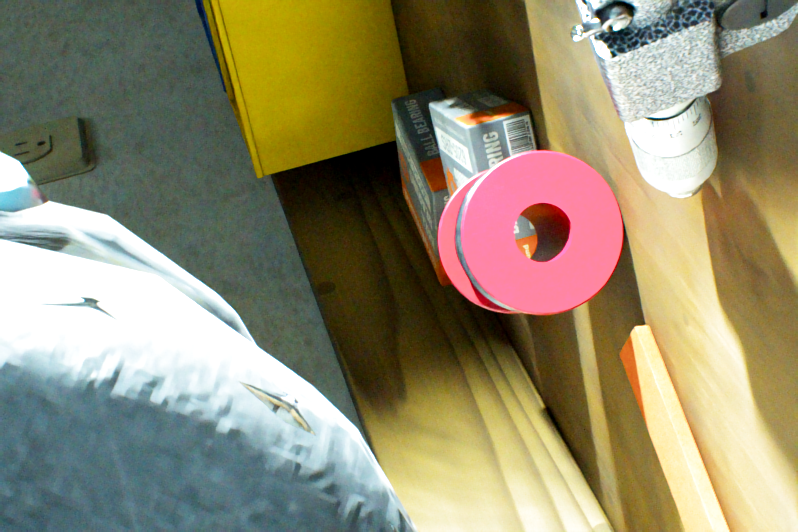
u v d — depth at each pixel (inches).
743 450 13.01
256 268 27.56
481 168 17.43
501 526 19.69
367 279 25.08
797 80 9.69
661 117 9.84
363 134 26.49
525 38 16.69
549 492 20.07
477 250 14.58
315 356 24.98
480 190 14.60
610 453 18.32
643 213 14.02
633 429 16.80
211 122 32.82
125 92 34.84
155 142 32.47
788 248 10.66
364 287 24.90
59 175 31.79
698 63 8.81
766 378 11.90
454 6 20.17
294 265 27.43
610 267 14.72
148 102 34.19
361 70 25.91
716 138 11.50
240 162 31.07
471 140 17.33
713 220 12.10
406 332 23.64
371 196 27.33
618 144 14.20
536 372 21.71
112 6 39.41
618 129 14.06
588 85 14.67
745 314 11.97
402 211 26.71
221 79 31.29
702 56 8.73
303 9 25.15
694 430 14.36
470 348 23.02
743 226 11.45
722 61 10.92
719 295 12.48
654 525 17.09
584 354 18.22
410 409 22.03
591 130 15.02
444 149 19.15
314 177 28.26
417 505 20.29
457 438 21.31
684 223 12.87
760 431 12.41
